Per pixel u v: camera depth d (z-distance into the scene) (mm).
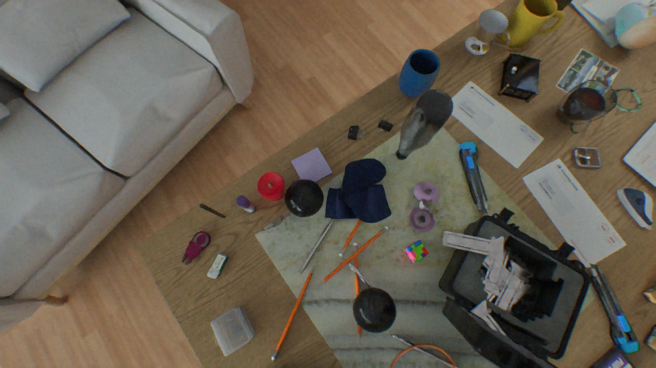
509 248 595
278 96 1556
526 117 699
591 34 770
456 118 697
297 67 1609
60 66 1035
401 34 1677
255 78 1587
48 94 1070
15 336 1223
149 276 1294
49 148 1010
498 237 551
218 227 620
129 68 1080
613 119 699
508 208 634
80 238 1081
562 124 694
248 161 1451
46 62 995
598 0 789
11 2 931
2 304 967
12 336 1223
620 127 693
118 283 1285
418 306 577
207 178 1425
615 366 536
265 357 551
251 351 554
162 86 1059
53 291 1274
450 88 720
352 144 676
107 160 1010
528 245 547
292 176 653
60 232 983
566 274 533
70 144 1026
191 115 1152
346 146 675
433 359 551
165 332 1231
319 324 567
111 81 1063
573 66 740
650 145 671
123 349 1212
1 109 980
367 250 607
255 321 569
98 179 994
